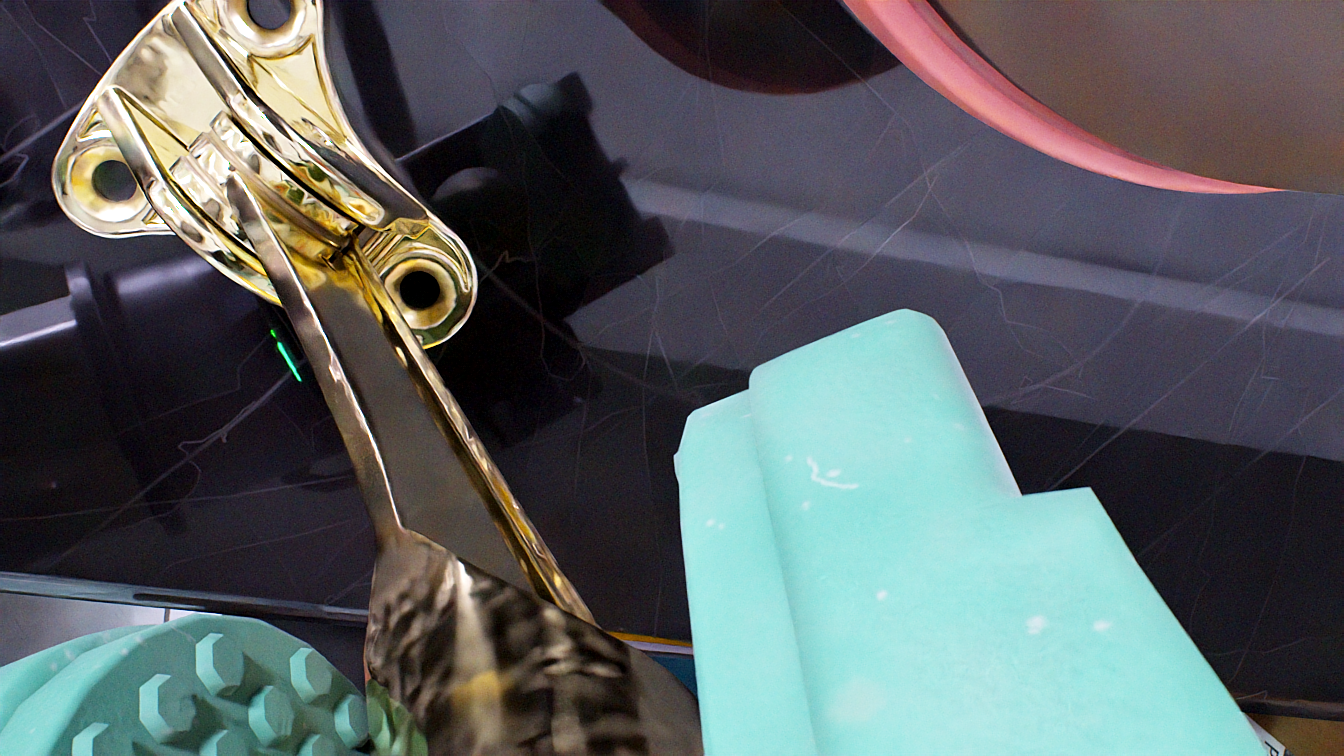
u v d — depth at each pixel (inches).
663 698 2.25
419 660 2.47
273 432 5.63
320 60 5.10
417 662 2.47
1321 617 7.00
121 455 5.53
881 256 5.91
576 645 2.33
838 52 5.60
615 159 5.55
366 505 3.03
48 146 5.12
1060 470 6.42
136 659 2.03
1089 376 6.30
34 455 5.47
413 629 2.58
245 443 5.62
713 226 5.72
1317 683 7.13
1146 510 6.58
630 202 5.62
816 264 5.86
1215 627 6.88
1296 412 6.58
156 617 44.03
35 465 5.48
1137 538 6.63
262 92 4.58
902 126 5.75
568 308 5.71
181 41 4.85
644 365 5.85
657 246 5.70
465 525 3.20
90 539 5.62
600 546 6.08
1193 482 6.59
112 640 2.19
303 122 4.86
